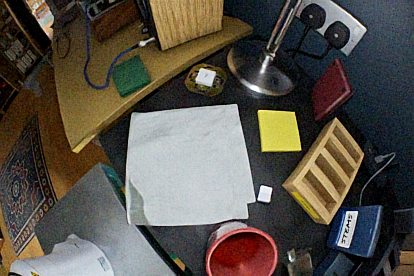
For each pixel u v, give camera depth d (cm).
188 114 29.2
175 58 36.3
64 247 21.1
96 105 32.4
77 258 20.4
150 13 25.9
